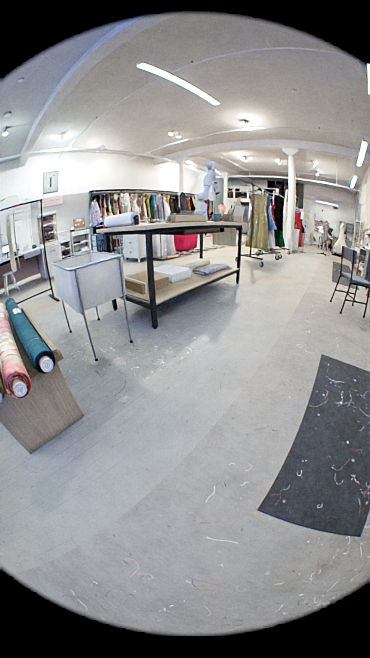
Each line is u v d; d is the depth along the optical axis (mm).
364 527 287
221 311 2183
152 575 287
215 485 699
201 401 1150
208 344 1658
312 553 295
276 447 848
